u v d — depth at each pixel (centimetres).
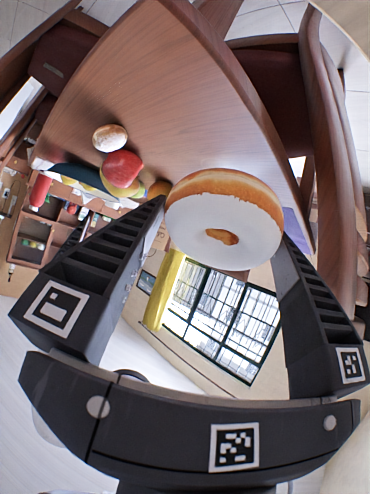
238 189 10.8
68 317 5.8
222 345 203.1
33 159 80.5
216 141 24.0
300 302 9.5
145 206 13.0
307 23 21.5
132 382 5.6
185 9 8.2
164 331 257.2
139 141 31.7
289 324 9.8
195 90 16.0
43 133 40.0
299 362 7.7
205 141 24.9
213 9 15.2
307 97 21.8
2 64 23.7
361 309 107.6
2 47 66.6
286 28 42.4
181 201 12.3
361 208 19.8
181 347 232.7
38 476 37.7
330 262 16.2
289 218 40.7
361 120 64.0
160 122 23.8
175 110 20.3
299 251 12.6
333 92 21.8
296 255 12.1
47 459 54.1
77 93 20.9
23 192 206.8
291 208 35.1
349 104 60.6
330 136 18.0
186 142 27.0
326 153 18.4
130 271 9.4
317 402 5.4
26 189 208.7
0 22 41.7
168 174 44.3
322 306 9.2
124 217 11.3
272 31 46.9
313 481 53.8
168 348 232.8
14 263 192.4
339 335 7.7
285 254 12.6
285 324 10.2
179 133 25.2
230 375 186.8
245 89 14.4
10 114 119.5
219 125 20.3
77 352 5.3
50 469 47.6
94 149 42.7
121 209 266.7
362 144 77.8
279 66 29.0
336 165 17.2
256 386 161.1
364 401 87.0
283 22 40.3
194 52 11.5
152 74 15.3
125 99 20.5
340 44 35.5
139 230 10.7
